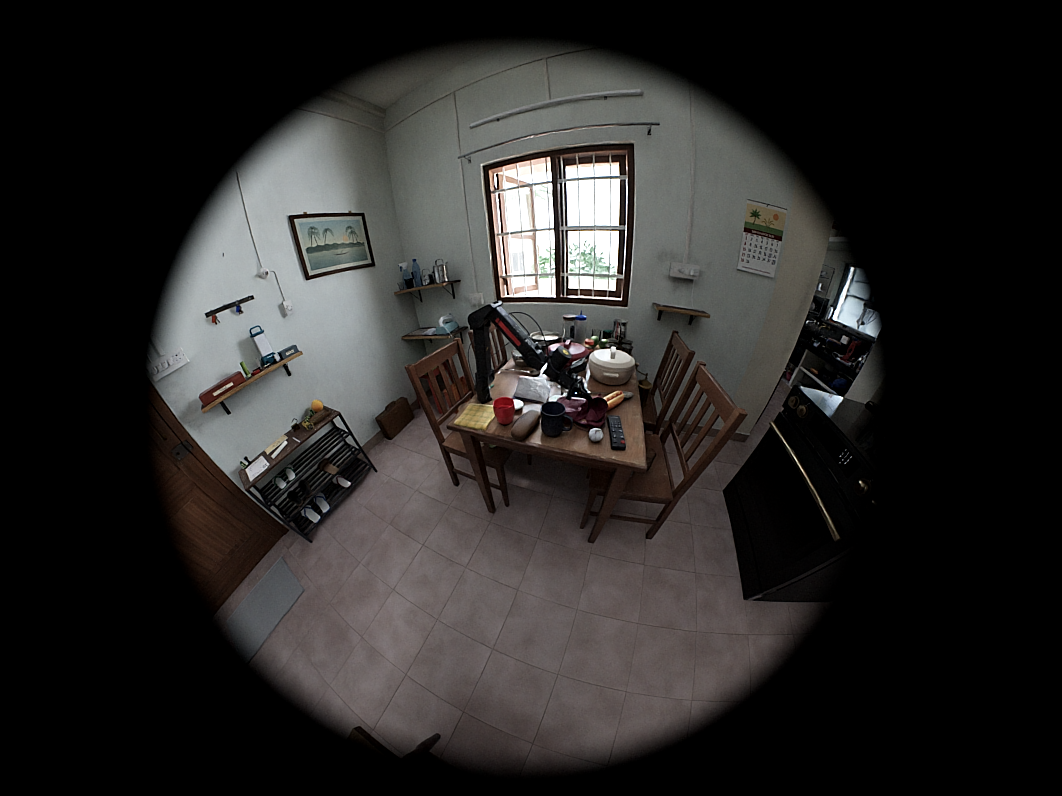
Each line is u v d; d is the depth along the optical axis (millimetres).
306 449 1251
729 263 933
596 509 1266
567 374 763
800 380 1851
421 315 2093
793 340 936
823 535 373
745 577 695
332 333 1345
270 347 910
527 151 979
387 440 1944
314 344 1233
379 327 1732
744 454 1395
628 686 506
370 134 957
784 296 844
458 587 946
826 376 1395
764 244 754
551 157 984
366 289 1514
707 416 1552
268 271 787
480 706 497
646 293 1280
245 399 852
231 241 562
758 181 576
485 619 815
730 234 836
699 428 1634
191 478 556
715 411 662
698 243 959
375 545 1120
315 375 1284
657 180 845
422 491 1466
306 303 1105
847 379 1249
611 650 646
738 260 889
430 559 1070
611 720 407
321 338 1273
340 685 476
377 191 1264
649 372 1583
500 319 717
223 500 719
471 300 1763
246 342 808
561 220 1275
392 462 1708
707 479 1293
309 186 811
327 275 1182
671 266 1091
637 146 762
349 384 1568
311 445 1285
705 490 1227
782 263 754
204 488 620
